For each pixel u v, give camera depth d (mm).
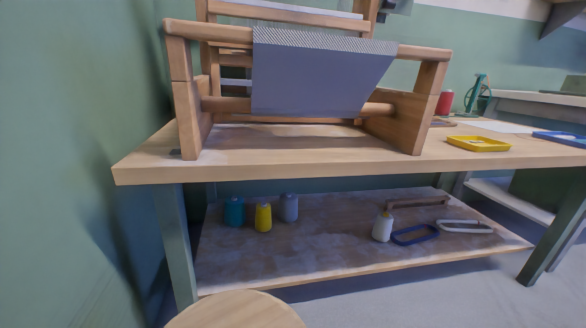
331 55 453
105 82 589
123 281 647
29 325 364
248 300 490
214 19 660
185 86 418
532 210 1339
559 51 1495
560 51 1497
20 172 360
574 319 977
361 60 474
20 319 349
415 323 921
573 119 1114
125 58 694
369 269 913
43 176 401
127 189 681
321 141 674
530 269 1103
